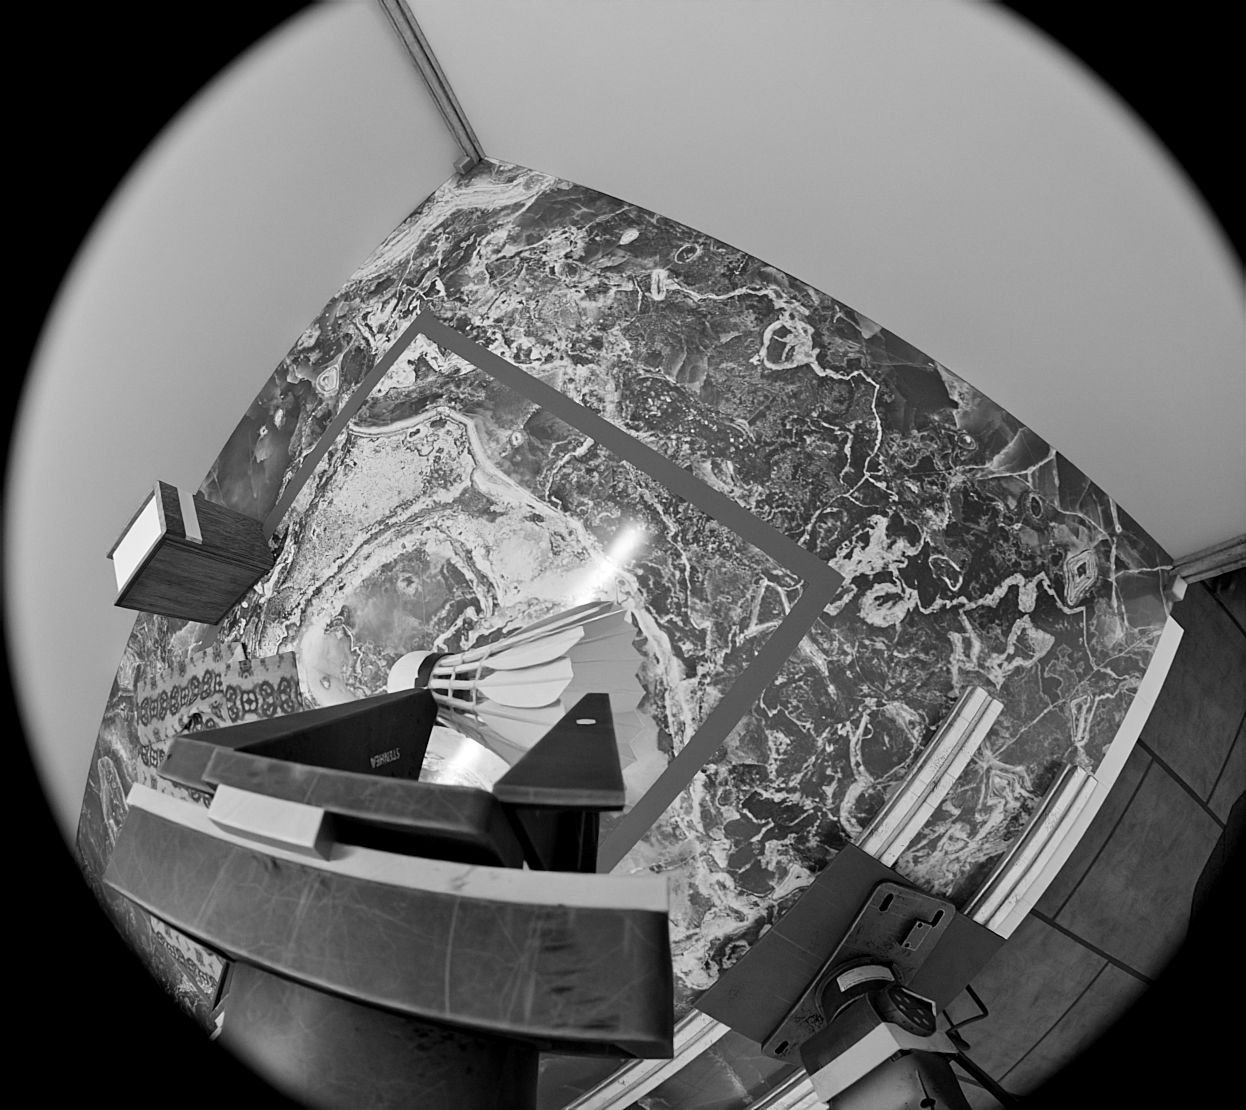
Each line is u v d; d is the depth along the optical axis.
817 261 0.469
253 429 0.577
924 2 0.170
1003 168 0.248
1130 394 0.318
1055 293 0.305
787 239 0.467
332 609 0.511
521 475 0.509
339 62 0.363
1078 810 0.356
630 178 0.515
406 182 0.568
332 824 0.069
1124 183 0.187
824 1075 0.221
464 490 0.514
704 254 0.533
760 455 0.483
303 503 0.541
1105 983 0.826
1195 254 0.182
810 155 0.351
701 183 0.462
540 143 0.531
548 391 0.522
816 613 0.451
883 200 0.348
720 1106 0.363
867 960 0.341
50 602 0.404
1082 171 0.205
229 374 0.530
